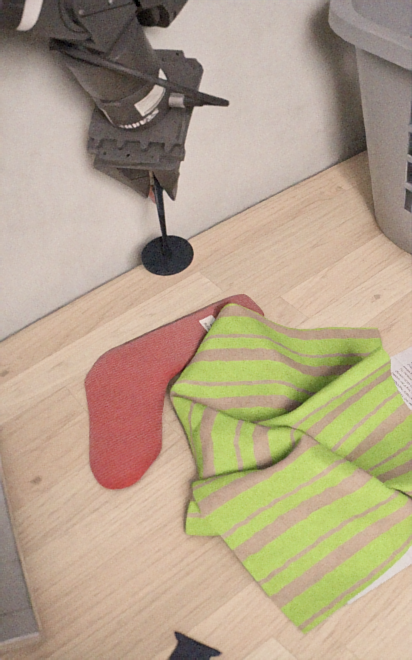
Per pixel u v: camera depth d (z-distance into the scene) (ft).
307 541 1.586
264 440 1.652
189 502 1.677
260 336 2.001
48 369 1.944
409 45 1.821
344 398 1.809
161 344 2.035
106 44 1.305
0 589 1.378
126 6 1.303
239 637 1.424
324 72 2.572
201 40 2.057
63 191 1.977
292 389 1.925
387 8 2.257
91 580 1.485
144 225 2.312
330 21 2.029
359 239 2.498
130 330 2.089
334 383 1.780
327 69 2.575
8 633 1.304
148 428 1.809
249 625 1.449
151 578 1.511
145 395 1.890
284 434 1.650
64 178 1.955
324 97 2.654
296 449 1.584
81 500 1.643
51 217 1.993
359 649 1.423
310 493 1.578
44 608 1.412
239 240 2.442
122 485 1.676
